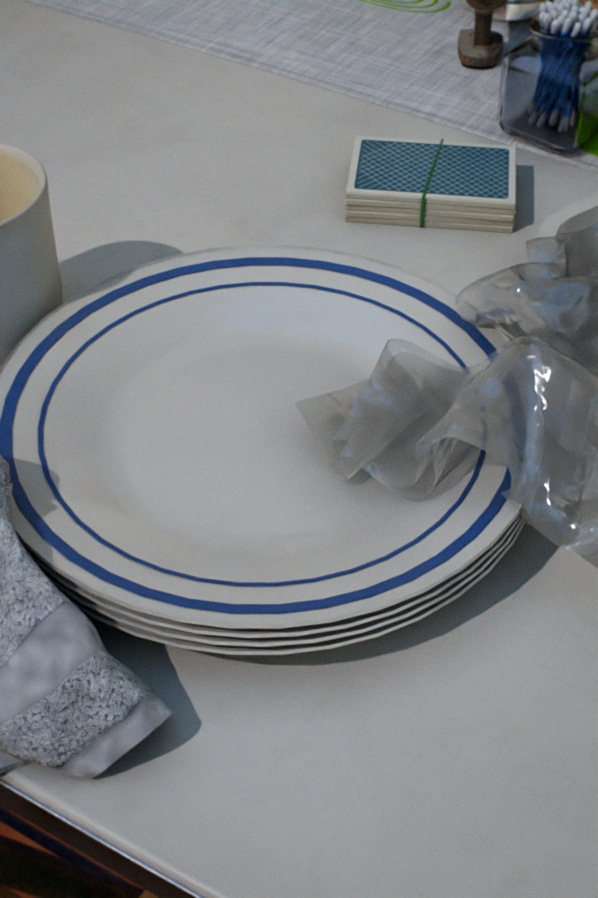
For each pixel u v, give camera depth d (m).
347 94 0.900
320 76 0.916
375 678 0.570
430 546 0.575
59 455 0.618
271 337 0.689
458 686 0.567
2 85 0.913
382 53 0.938
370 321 0.686
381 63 0.928
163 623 0.548
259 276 0.706
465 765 0.540
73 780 0.535
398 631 0.587
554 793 0.530
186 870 0.507
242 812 0.525
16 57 0.940
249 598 0.555
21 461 0.611
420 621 0.591
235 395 0.660
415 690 0.565
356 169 0.801
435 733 0.550
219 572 0.569
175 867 0.509
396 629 0.588
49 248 0.672
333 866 0.508
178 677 0.570
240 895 0.500
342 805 0.527
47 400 0.641
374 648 0.581
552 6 0.809
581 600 0.599
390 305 0.690
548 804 0.527
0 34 0.964
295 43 0.948
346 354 0.680
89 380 0.657
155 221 0.800
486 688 0.566
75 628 0.537
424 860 0.510
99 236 0.789
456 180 0.793
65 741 0.529
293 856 0.511
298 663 0.575
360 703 0.561
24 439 0.621
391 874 0.506
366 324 0.686
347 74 0.918
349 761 0.541
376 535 0.589
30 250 0.655
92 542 0.578
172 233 0.791
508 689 0.565
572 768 0.538
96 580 0.559
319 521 0.602
